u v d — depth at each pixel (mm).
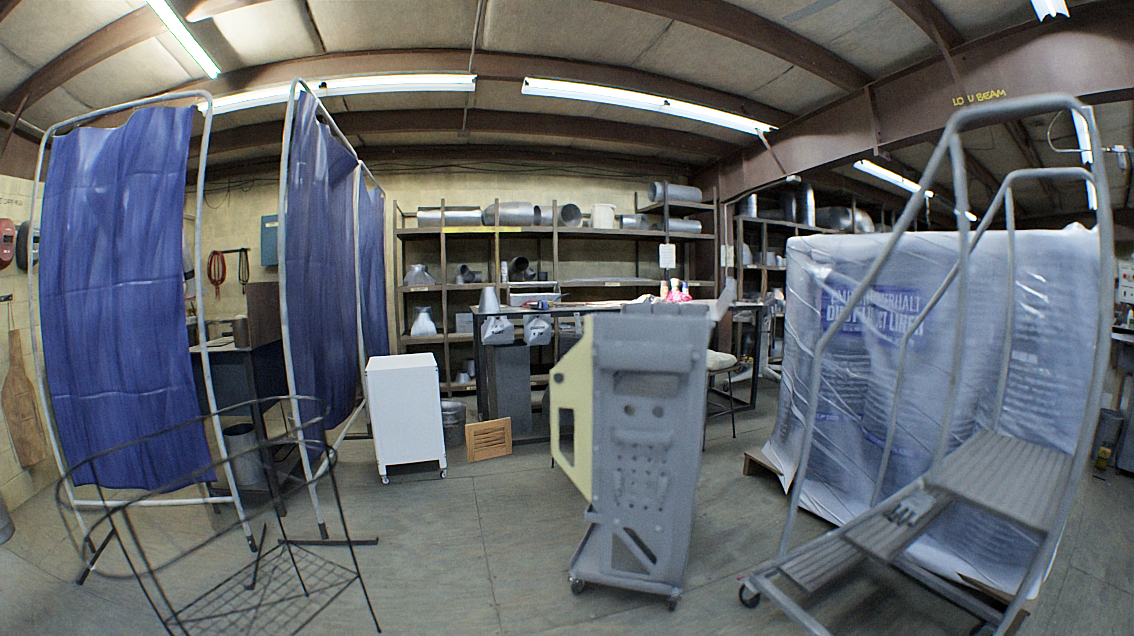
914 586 975
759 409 3262
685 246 5169
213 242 3488
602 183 4738
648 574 1242
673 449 1104
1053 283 589
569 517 1831
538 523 1780
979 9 1008
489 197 4388
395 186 4072
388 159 3931
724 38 2234
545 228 3822
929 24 1306
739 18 2005
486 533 1686
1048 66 762
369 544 1512
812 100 2873
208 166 3312
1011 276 664
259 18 1478
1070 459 425
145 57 1241
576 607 1229
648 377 1669
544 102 3264
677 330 1059
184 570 1006
